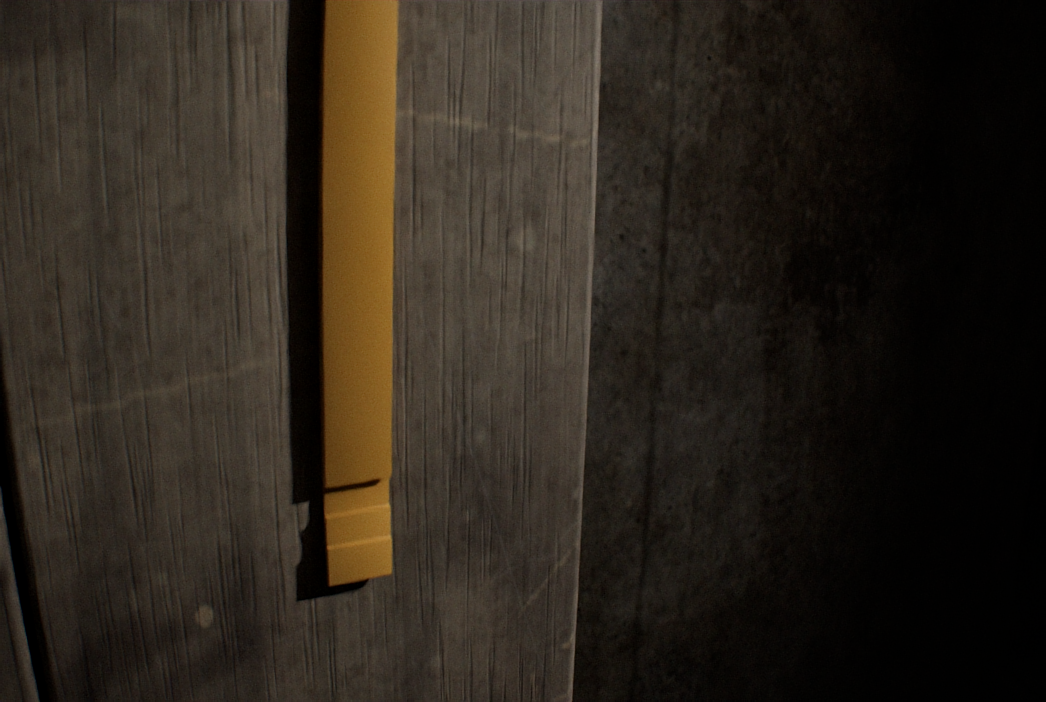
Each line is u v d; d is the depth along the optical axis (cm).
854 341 141.0
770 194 127.1
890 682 169.1
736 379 132.4
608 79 112.6
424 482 22.0
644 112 115.7
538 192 21.4
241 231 18.8
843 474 147.4
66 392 18.0
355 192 19.3
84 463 18.5
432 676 23.5
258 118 18.4
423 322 21.0
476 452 22.4
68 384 18.0
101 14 16.5
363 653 22.4
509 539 23.4
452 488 22.4
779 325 133.5
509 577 23.7
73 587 19.0
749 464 137.5
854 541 152.9
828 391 141.1
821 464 144.4
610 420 124.8
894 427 150.3
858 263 137.5
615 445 126.2
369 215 19.5
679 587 137.7
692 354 127.9
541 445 23.1
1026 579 184.2
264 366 19.7
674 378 127.6
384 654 22.7
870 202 135.7
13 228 16.8
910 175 138.1
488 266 21.3
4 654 18.6
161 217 18.0
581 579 129.4
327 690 22.3
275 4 18.0
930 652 173.0
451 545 22.7
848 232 135.1
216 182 18.3
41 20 16.1
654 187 118.9
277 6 18.0
